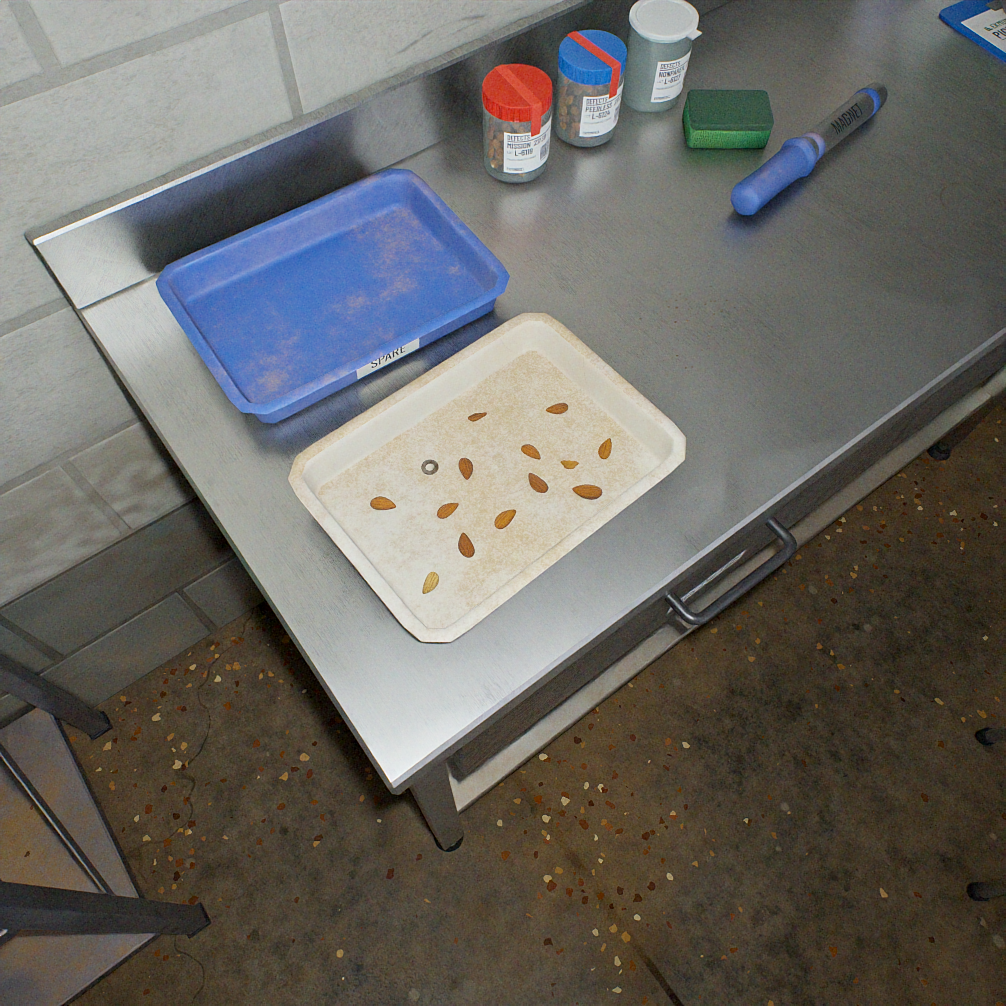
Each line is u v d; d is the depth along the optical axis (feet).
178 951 4.241
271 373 2.555
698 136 3.066
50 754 4.210
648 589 2.215
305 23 2.597
